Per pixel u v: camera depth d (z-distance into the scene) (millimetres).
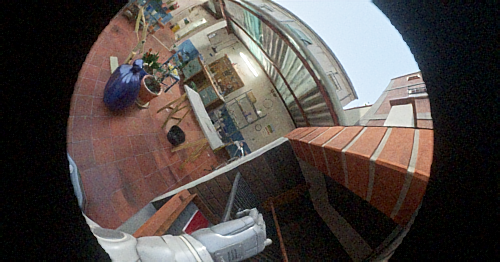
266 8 2722
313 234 355
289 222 536
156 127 1124
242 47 3042
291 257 277
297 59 1237
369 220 127
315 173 502
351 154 129
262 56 2539
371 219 117
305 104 1985
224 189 514
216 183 512
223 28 2909
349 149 140
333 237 255
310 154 319
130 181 471
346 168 153
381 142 81
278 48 1483
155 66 866
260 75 3159
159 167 932
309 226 425
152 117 1087
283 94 2904
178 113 1859
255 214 137
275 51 1618
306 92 1627
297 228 461
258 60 3006
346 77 2821
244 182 480
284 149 490
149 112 1041
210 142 1213
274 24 957
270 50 1764
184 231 292
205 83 3173
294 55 1279
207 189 516
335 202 427
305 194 513
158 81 889
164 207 317
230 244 80
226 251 71
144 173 682
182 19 2688
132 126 691
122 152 483
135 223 271
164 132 1268
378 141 88
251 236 99
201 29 2071
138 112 822
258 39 1896
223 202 523
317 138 282
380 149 76
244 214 164
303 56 1101
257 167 499
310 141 303
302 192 498
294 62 1357
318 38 2723
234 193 312
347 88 3028
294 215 531
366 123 1008
